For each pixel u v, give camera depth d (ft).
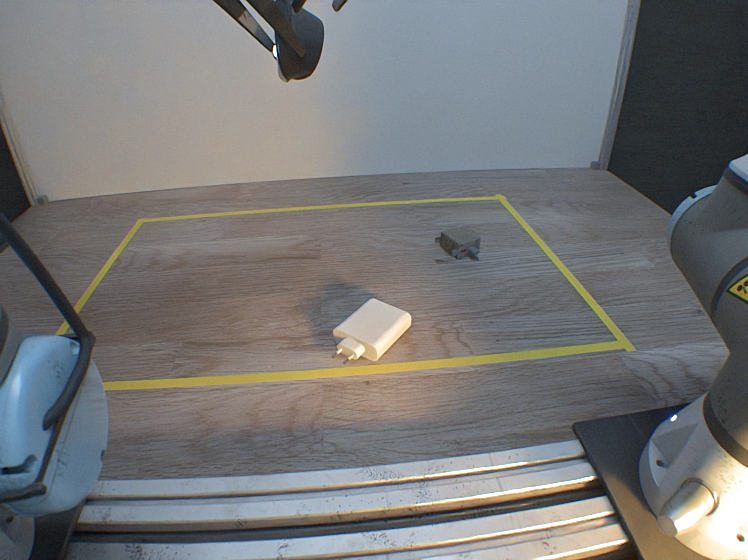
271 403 1.529
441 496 1.091
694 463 0.897
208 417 1.477
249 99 2.957
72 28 2.544
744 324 0.807
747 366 0.778
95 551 0.953
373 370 1.655
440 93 3.060
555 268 2.217
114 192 3.212
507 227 2.600
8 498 0.526
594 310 1.919
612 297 1.998
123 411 1.492
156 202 3.046
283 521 1.062
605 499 1.052
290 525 1.077
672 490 0.934
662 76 4.132
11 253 2.497
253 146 3.144
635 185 4.832
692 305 1.927
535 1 2.749
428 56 2.911
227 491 1.109
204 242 2.523
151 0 2.528
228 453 1.357
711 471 0.856
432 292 2.065
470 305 1.976
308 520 1.069
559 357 1.683
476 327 1.849
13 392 0.548
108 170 3.112
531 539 1.003
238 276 2.213
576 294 2.026
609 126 3.233
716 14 3.791
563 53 2.958
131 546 0.972
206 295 2.081
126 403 1.523
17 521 0.912
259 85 2.912
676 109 4.352
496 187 3.119
